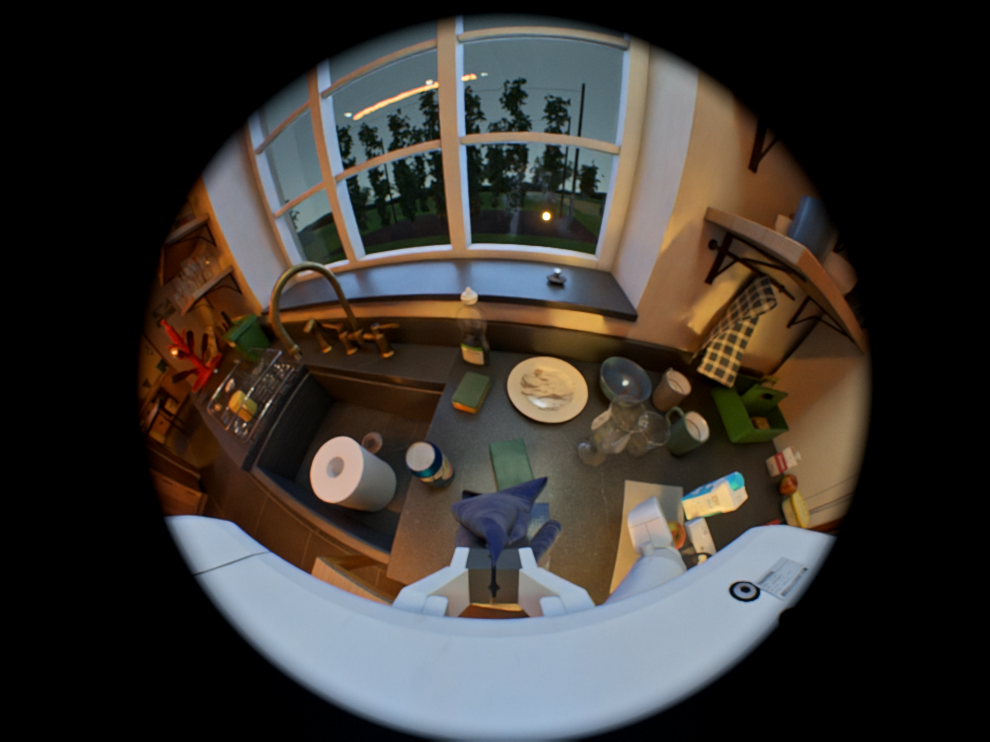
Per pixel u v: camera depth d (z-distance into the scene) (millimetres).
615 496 351
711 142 105
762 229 111
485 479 383
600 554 280
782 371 364
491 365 578
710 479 339
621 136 271
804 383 260
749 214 167
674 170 198
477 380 502
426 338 612
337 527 316
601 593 230
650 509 214
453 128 310
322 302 515
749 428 326
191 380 611
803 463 216
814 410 209
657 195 279
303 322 612
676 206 238
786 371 344
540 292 472
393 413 743
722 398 451
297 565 645
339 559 299
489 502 126
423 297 484
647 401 499
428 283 515
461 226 564
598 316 487
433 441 432
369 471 450
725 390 440
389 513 516
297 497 353
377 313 576
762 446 361
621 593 104
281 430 489
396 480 588
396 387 583
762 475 303
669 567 121
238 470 930
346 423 710
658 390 467
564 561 278
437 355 604
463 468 396
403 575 251
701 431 355
